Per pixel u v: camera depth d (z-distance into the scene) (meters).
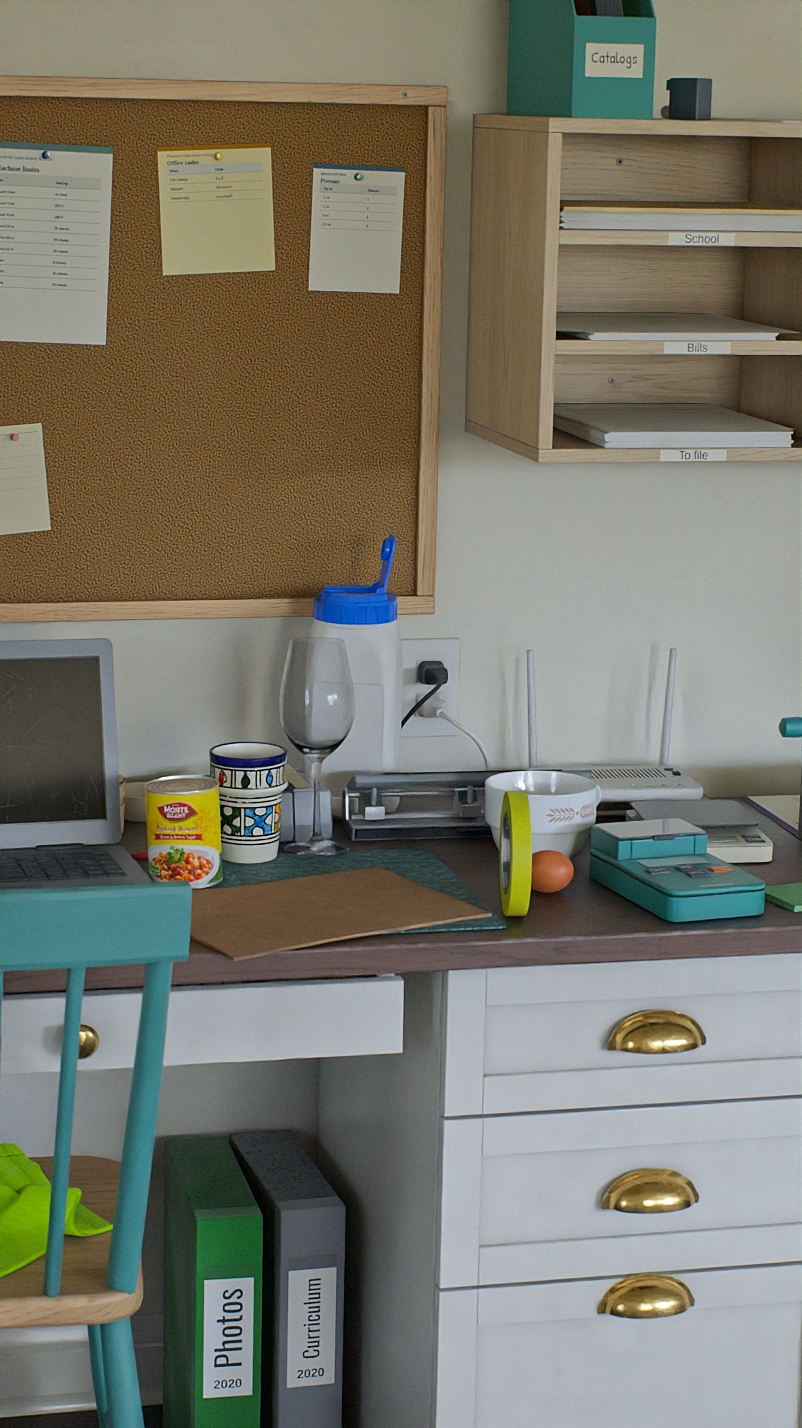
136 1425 2.869
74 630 3.454
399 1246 3.195
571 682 3.615
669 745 3.597
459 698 3.584
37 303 3.359
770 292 3.481
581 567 3.589
